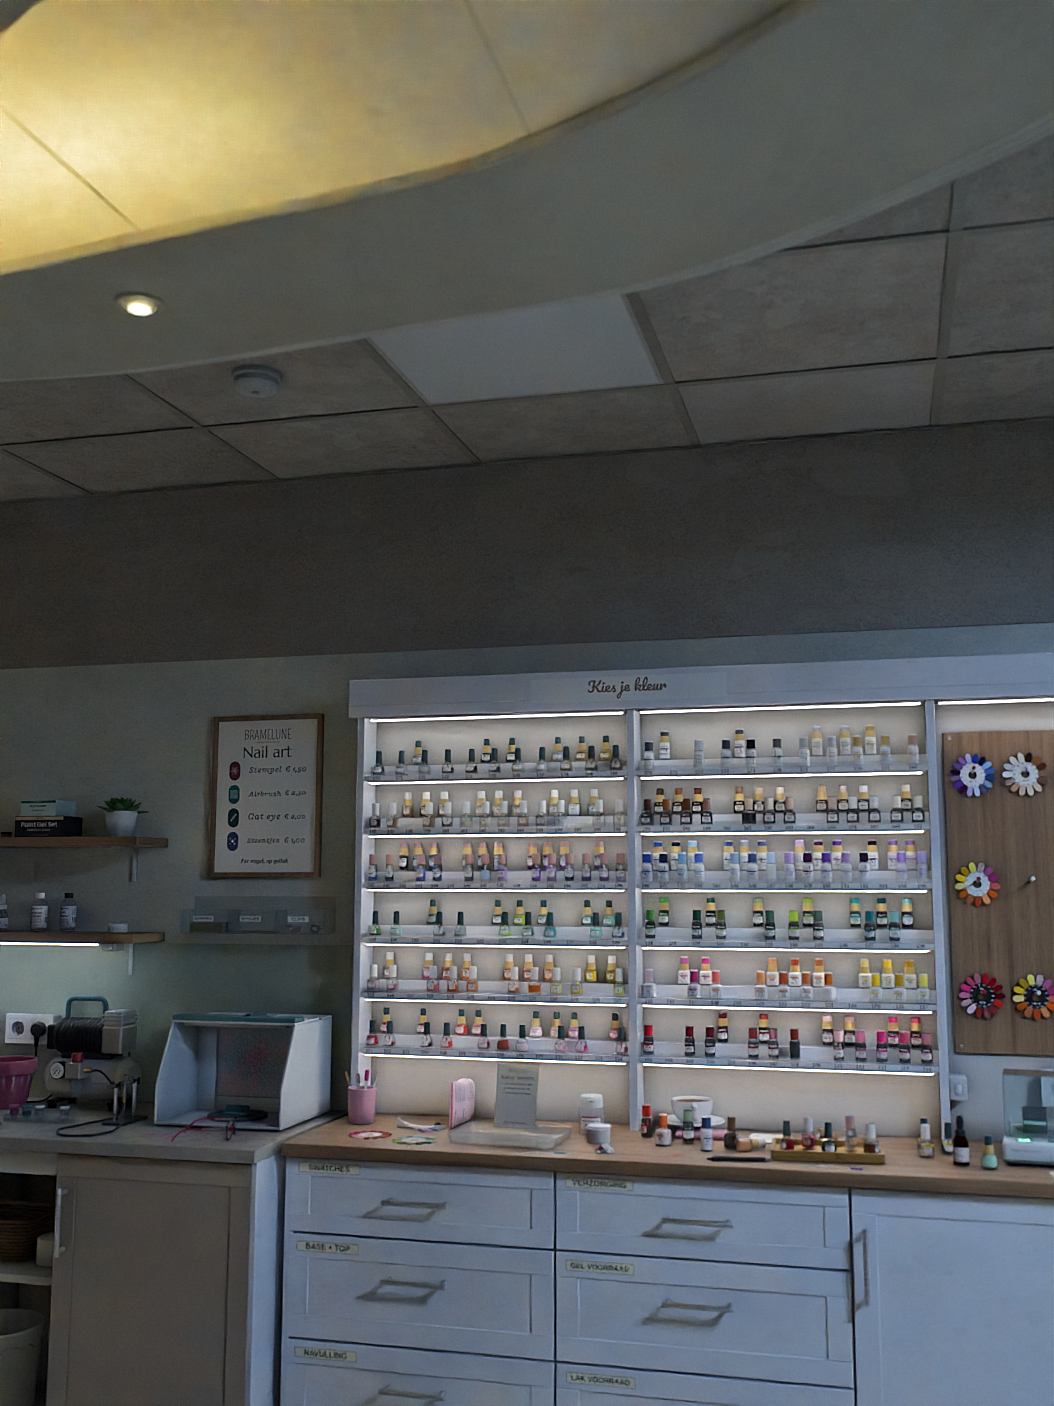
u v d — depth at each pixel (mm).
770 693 3303
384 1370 2997
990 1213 2729
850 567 3415
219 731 3791
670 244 2078
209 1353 3003
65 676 3954
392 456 3648
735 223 2012
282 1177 3158
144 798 3837
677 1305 2825
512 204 1958
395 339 2863
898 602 3374
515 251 2102
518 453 3622
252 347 2476
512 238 2060
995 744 3247
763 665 3316
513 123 1789
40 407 3285
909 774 3298
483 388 3143
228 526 3878
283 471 3780
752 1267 2831
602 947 3354
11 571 4043
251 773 3749
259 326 2384
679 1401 2835
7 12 1530
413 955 3555
